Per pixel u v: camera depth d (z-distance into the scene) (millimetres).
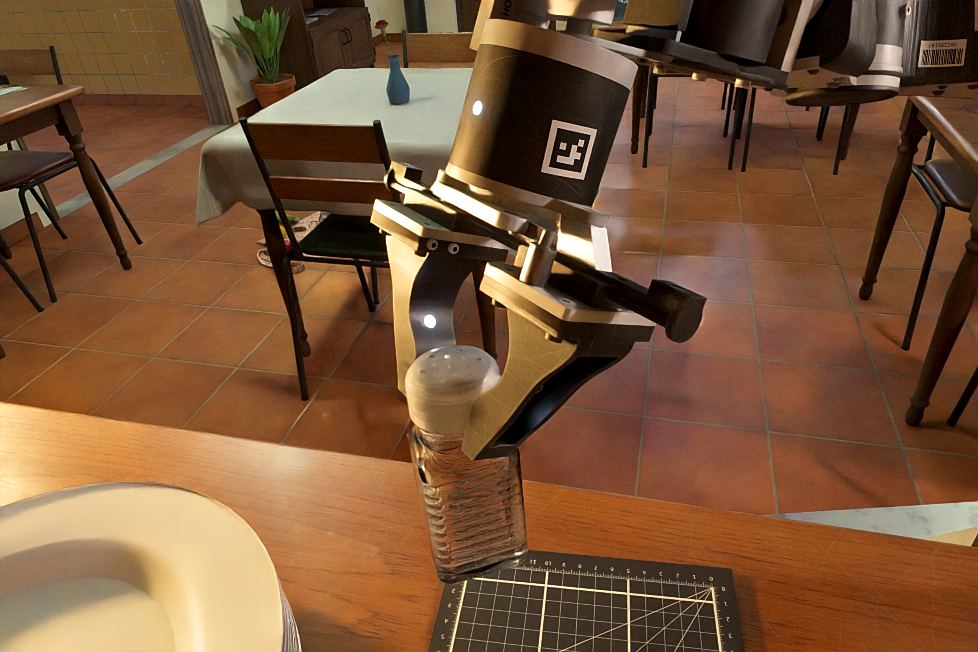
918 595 390
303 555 440
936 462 1671
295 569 431
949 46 380
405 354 284
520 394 225
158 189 3613
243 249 2928
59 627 350
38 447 545
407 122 1816
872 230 2727
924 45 382
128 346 2334
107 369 2224
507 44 213
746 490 1632
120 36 4886
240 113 4649
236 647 320
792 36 288
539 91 211
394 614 400
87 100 5265
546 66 209
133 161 4039
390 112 1907
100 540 382
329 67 4834
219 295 2598
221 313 2483
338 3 5355
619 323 212
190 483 501
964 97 436
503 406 233
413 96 2039
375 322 2368
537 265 208
